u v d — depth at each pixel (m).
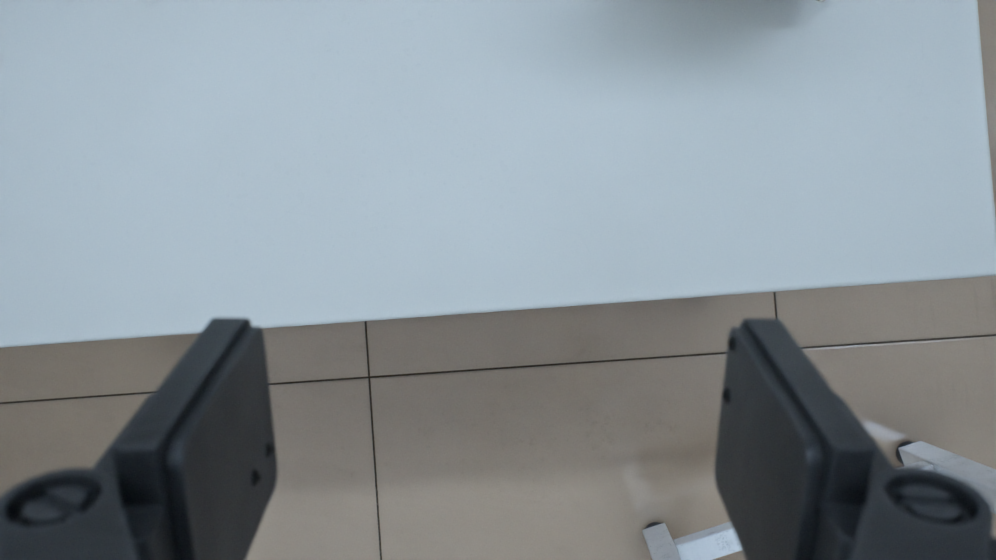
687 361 1.252
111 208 0.535
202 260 0.531
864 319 1.238
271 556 1.283
